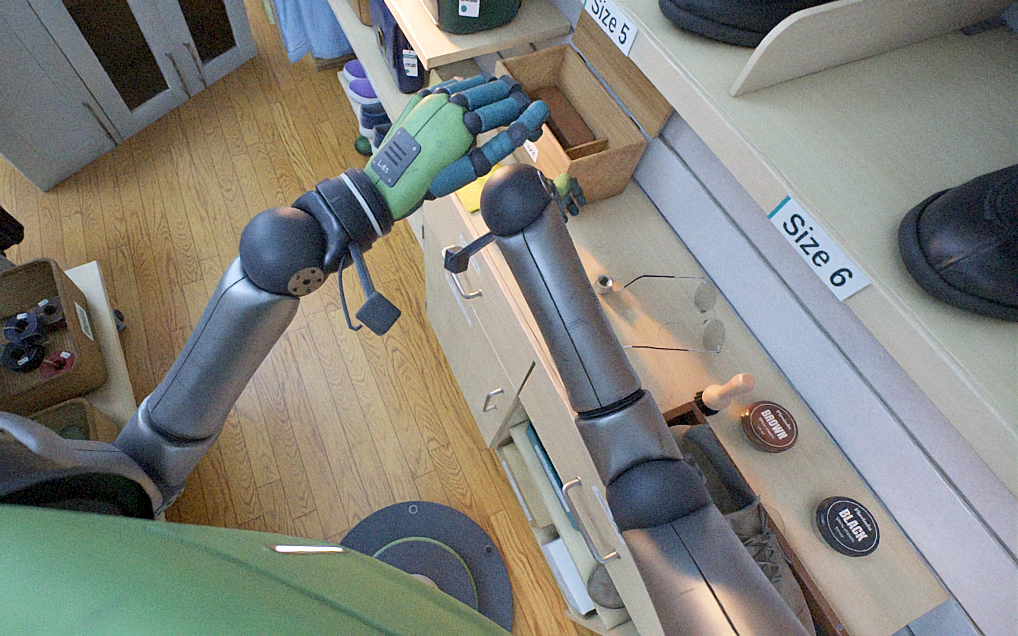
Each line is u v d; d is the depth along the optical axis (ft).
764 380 2.240
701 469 1.913
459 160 1.135
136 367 4.941
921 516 1.874
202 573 0.320
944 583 1.922
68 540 0.307
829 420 2.107
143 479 1.308
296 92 6.752
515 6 2.663
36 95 5.085
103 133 5.959
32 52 4.779
